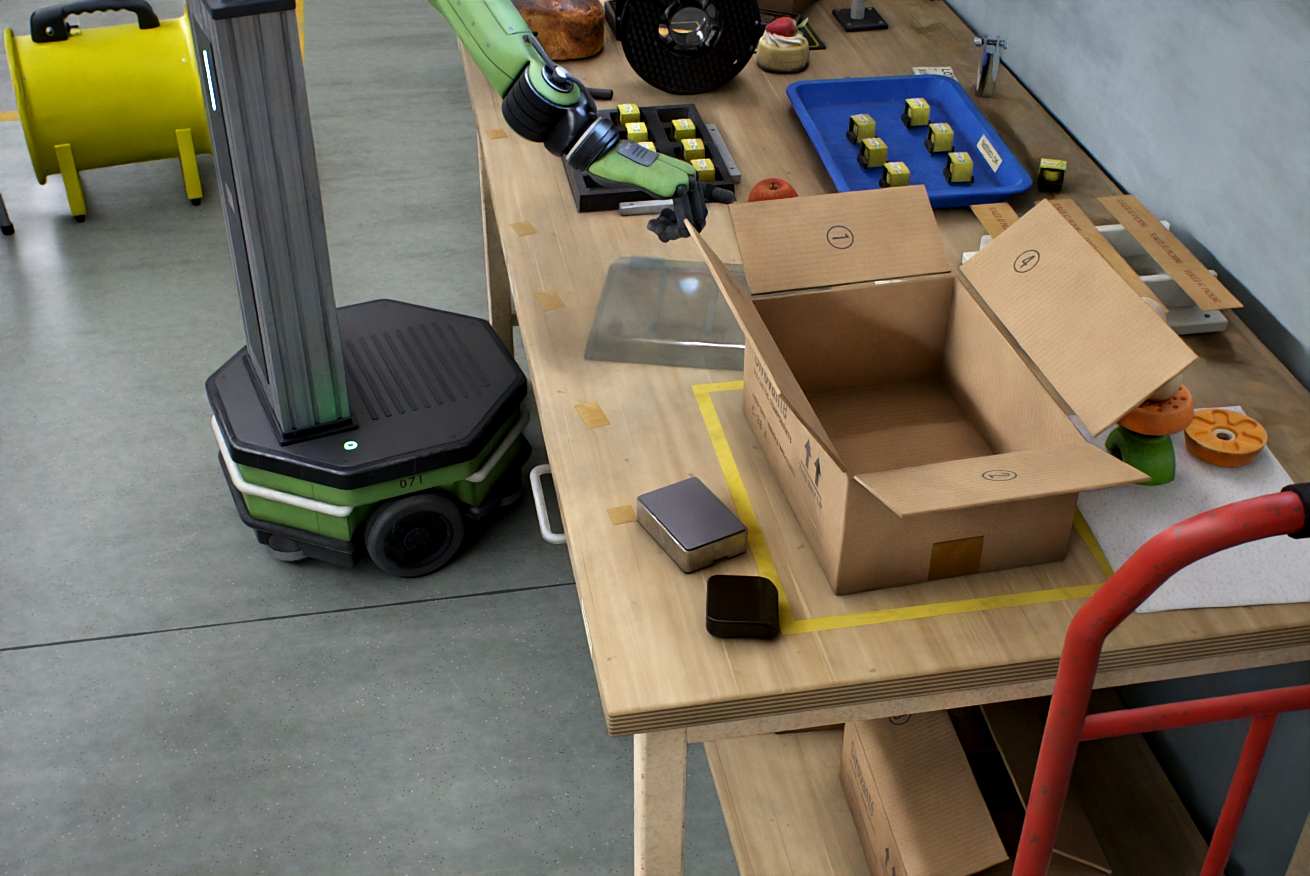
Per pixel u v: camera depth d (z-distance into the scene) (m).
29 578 2.578
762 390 1.513
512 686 2.389
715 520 1.407
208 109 2.348
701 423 1.580
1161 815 1.942
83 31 3.497
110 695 2.363
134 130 3.492
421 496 2.507
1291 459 1.543
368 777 2.237
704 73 2.231
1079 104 2.158
